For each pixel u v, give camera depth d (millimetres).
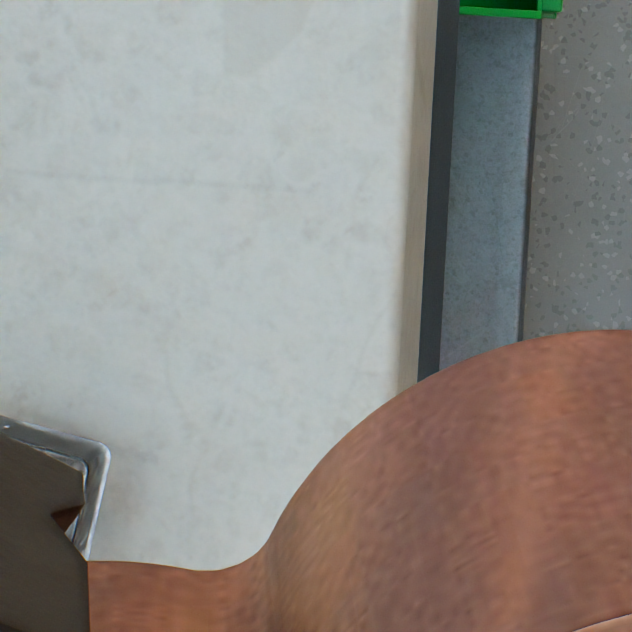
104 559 407
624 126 1228
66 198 398
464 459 75
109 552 406
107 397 402
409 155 393
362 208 392
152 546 405
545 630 64
